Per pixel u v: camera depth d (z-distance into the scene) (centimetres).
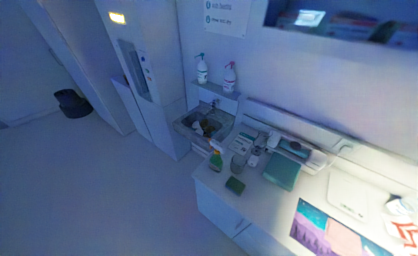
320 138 77.1
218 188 71.1
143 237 126.0
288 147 79.9
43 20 118.3
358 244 55.3
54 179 159.3
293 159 80.9
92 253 116.6
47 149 187.8
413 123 56.1
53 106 237.5
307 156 76.0
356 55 33.7
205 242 125.8
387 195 73.2
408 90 52.0
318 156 73.7
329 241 56.8
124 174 168.1
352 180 78.5
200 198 102.4
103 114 208.0
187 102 141.7
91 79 146.6
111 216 136.3
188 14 86.9
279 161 79.1
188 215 140.5
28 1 113.2
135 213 139.2
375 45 31.2
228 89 91.2
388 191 74.4
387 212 67.1
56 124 222.5
